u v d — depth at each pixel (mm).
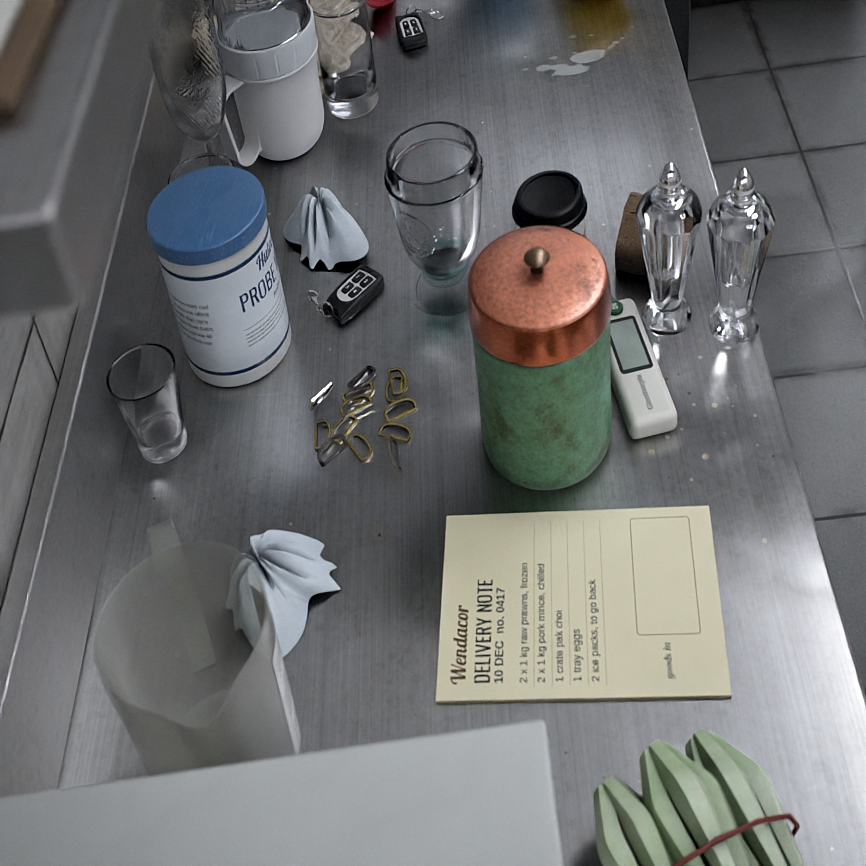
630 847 710
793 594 862
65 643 870
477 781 564
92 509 948
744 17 3008
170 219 1005
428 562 921
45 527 853
